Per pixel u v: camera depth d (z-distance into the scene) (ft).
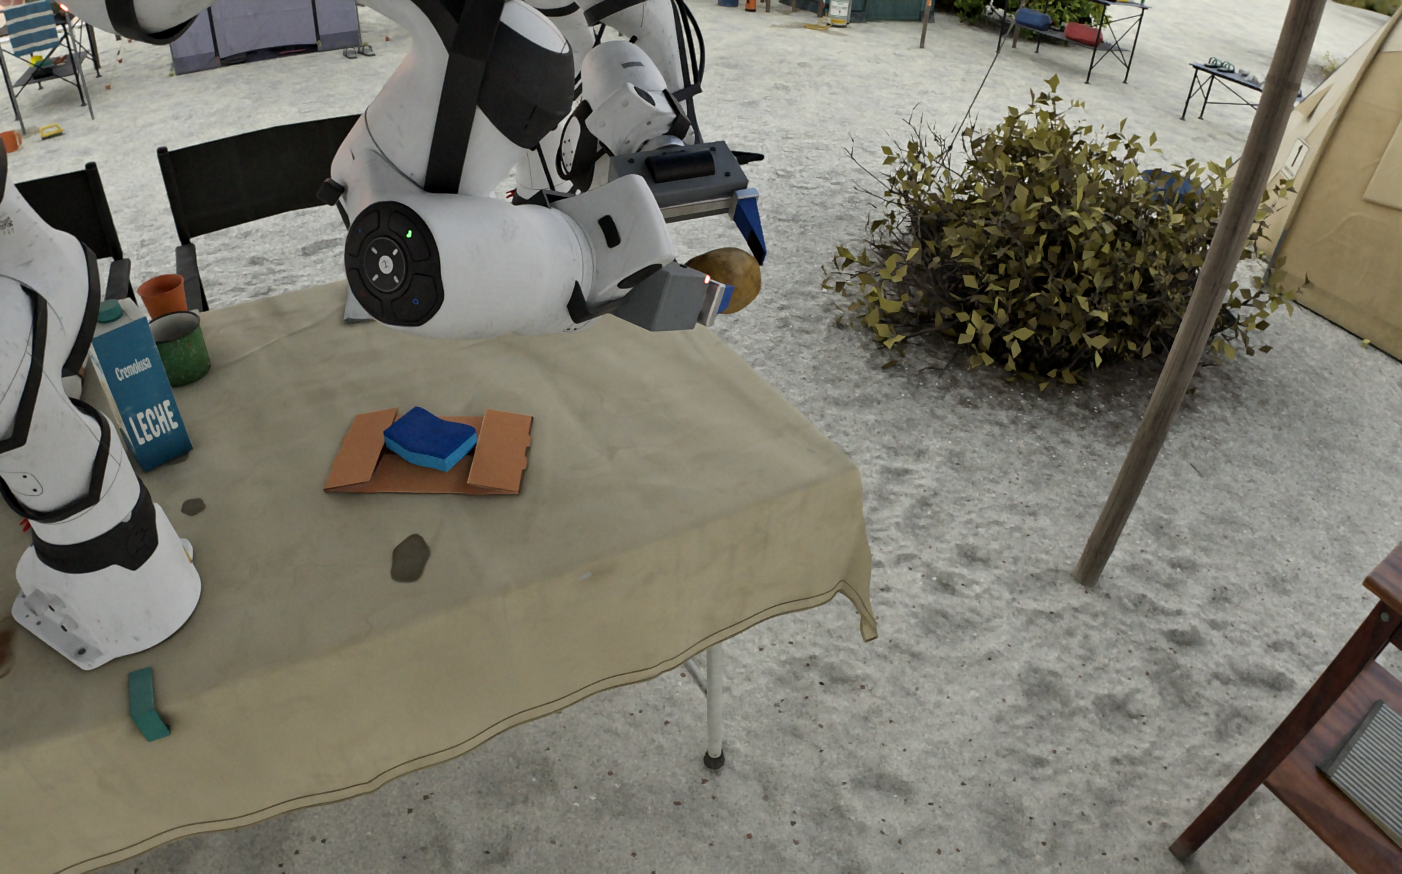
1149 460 5.327
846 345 8.808
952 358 8.650
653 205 1.759
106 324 2.800
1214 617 5.830
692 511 3.122
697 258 2.571
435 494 3.124
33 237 1.851
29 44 14.099
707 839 4.412
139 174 12.674
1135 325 8.416
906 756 4.883
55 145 14.264
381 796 4.481
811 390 8.079
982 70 21.315
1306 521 6.771
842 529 3.540
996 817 4.541
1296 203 10.193
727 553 3.258
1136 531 6.609
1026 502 6.864
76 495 2.087
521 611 2.846
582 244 1.739
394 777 2.964
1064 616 5.834
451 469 3.217
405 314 1.446
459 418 3.505
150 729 2.271
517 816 4.459
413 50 1.469
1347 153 9.526
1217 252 4.450
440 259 1.397
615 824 4.460
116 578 2.285
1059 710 5.162
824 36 23.509
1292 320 10.156
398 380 3.736
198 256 10.052
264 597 2.654
